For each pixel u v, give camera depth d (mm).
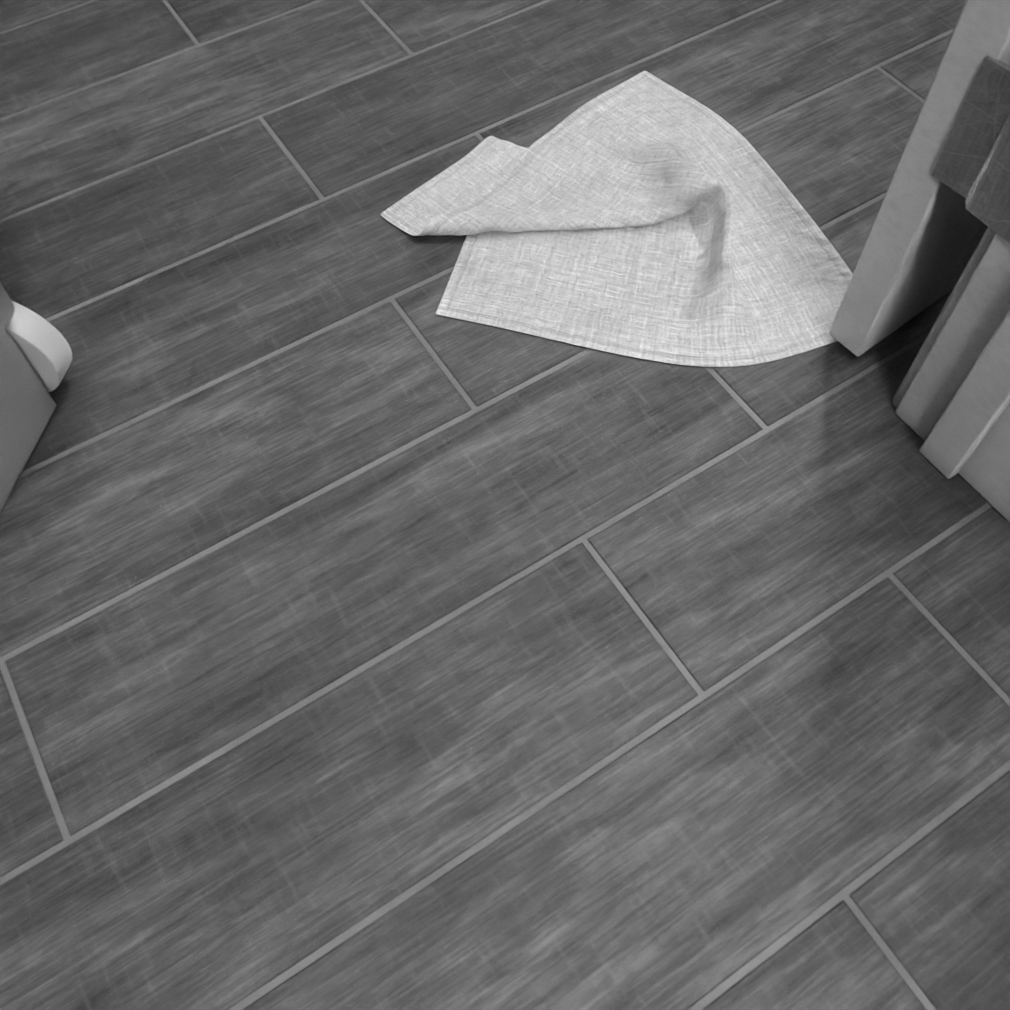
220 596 723
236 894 614
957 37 583
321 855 625
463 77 1037
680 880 614
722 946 593
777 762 651
